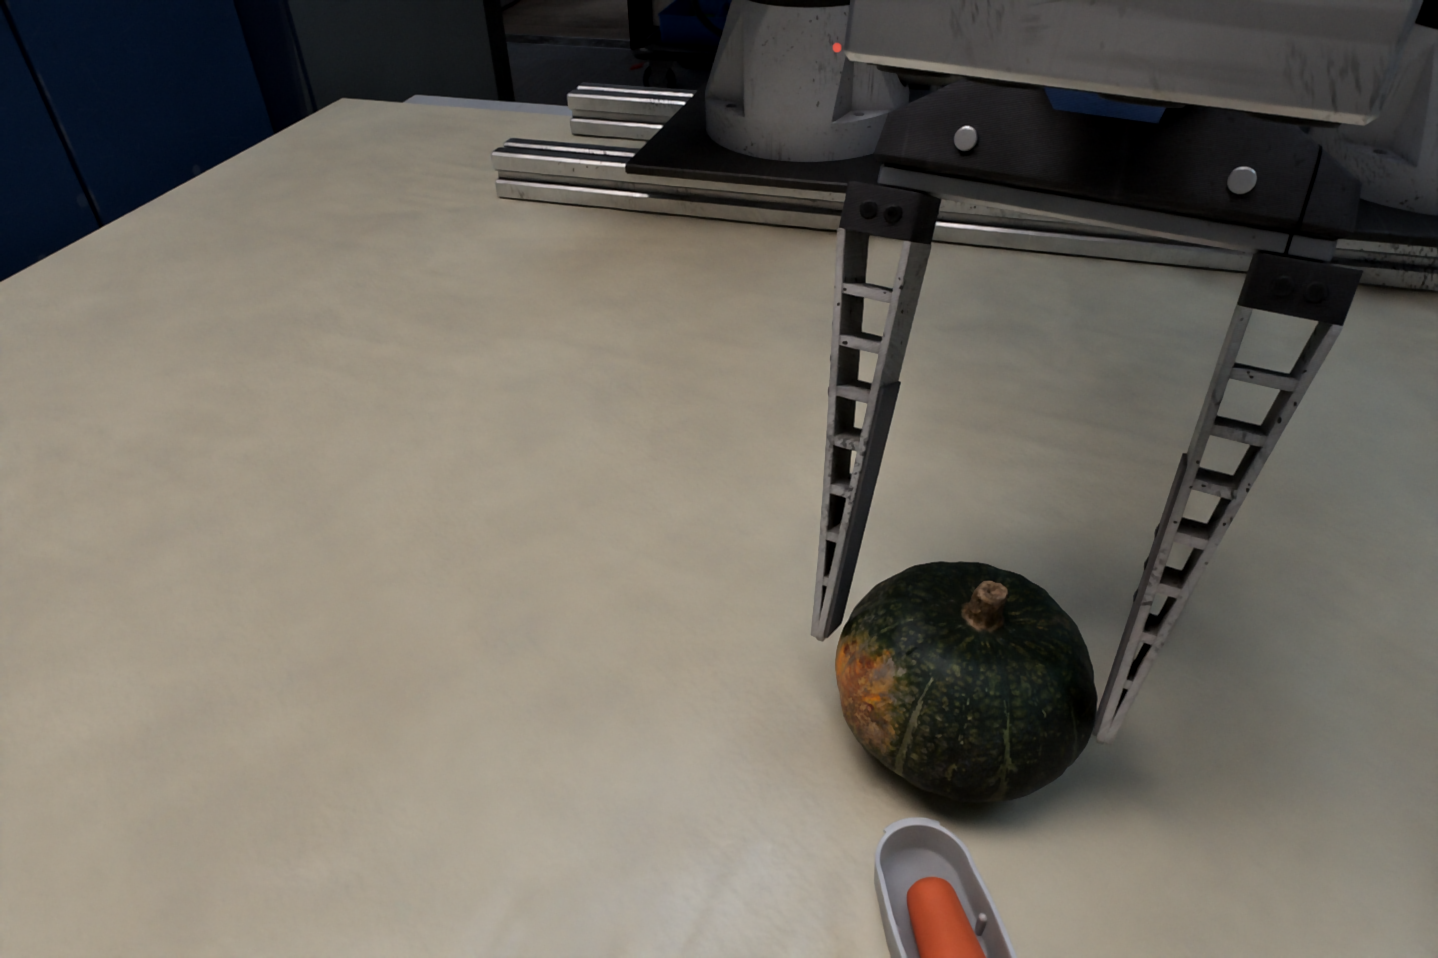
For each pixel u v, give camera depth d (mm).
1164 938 246
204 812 279
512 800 280
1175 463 398
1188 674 312
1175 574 246
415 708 307
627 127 705
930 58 177
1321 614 331
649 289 527
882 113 570
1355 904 251
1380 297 504
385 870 264
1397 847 264
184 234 596
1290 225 208
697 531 371
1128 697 245
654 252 563
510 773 288
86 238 594
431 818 276
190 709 309
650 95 696
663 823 274
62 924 254
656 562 358
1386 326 481
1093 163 220
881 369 254
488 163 680
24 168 919
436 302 520
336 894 259
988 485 389
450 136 726
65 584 355
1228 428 223
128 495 395
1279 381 216
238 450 418
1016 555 357
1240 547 358
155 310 519
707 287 527
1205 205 212
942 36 174
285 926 253
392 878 262
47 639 334
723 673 316
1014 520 372
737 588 346
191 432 429
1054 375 452
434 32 1950
